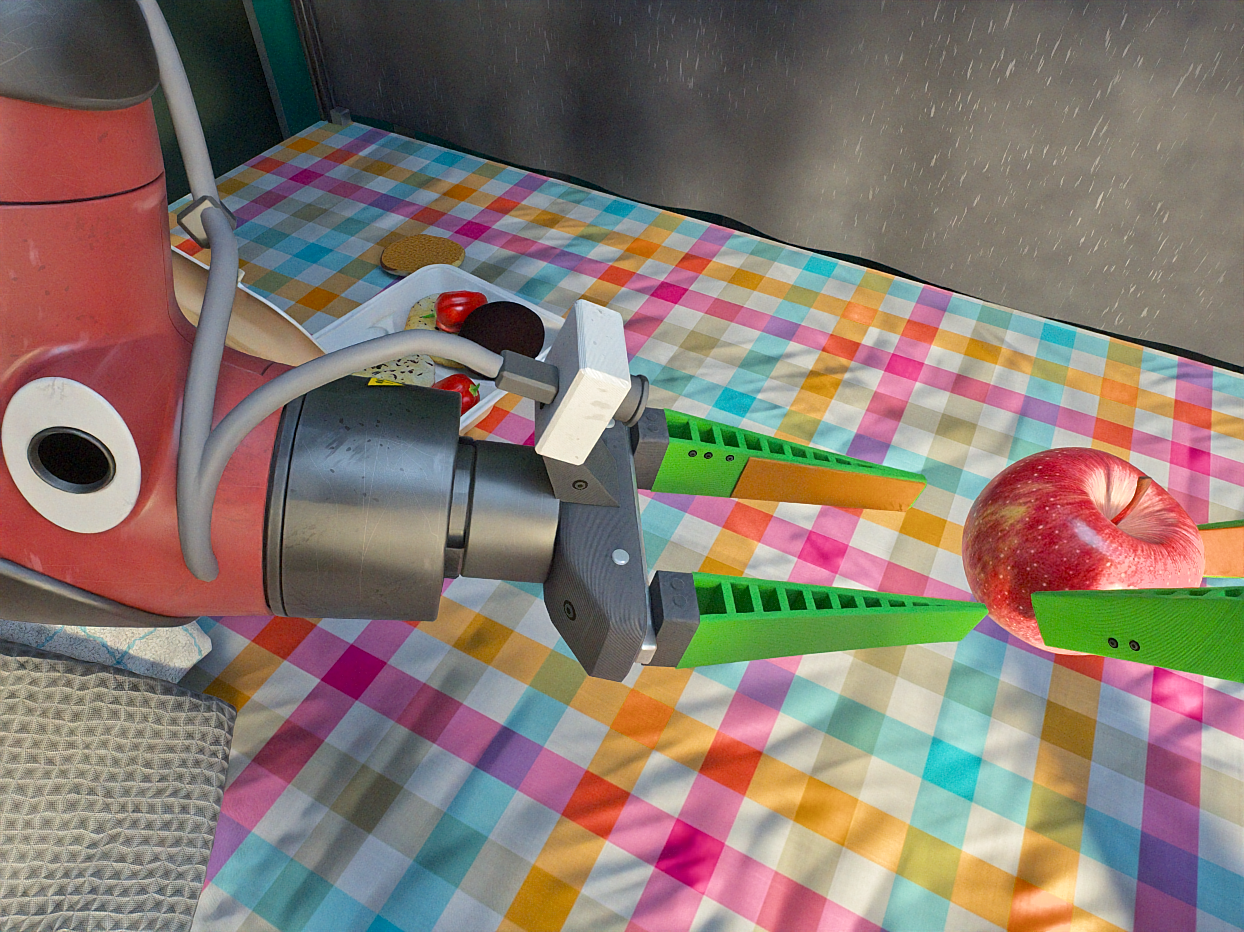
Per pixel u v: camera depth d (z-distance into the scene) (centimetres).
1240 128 66.0
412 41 99.1
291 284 84.2
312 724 51.8
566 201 96.8
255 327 49.0
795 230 90.1
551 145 99.2
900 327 81.2
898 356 78.1
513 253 89.0
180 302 51.7
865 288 85.7
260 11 138.1
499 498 26.2
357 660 54.9
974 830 48.1
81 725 45.6
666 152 91.8
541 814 48.2
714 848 47.1
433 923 44.2
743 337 79.6
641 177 95.0
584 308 24.1
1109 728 52.6
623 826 47.8
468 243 90.2
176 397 22.7
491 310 70.3
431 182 99.3
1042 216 76.6
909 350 78.7
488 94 98.1
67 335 20.2
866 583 60.0
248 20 140.8
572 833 47.5
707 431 32.8
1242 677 23.3
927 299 84.6
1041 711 53.3
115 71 18.6
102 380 20.0
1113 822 48.5
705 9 80.4
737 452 31.8
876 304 83.8
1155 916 45.1
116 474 20.8
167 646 50.6
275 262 86.9
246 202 95.2
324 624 56.8
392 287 77.9
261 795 48.7
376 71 105.5
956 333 80.7
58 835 43.9
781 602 27.0
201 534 21.5
